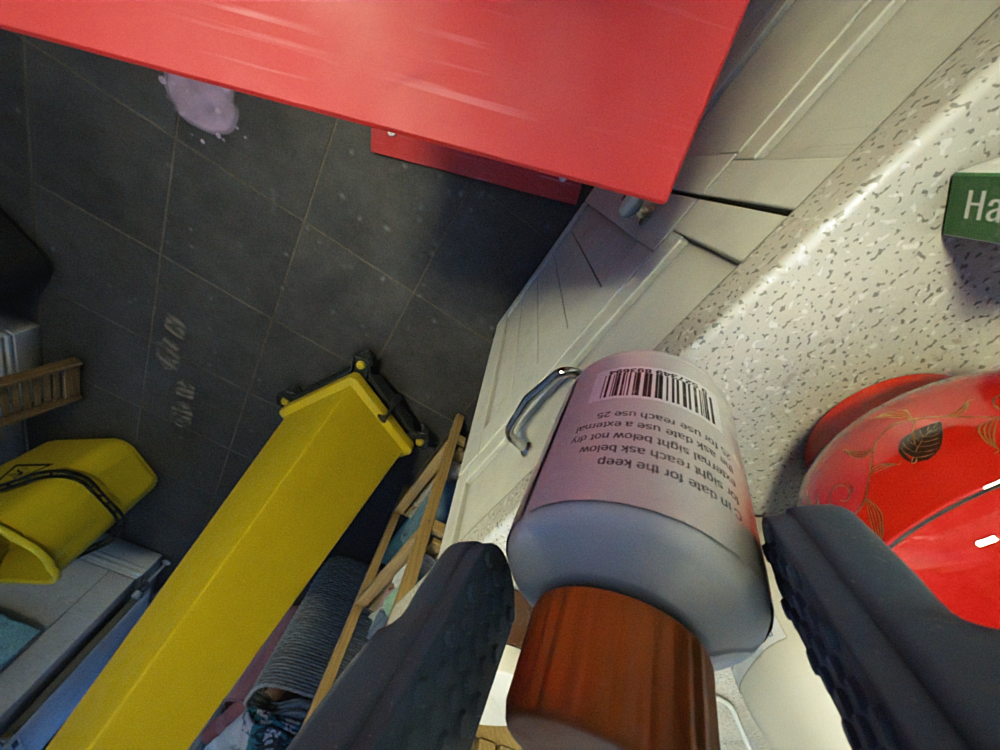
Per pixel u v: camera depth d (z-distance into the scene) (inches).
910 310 5.73
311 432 35.88
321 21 5.34
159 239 40.21
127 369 49.92
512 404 17.94
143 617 24.96
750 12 19.16
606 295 14.61
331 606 60.70
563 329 18.12
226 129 34.25
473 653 2.27
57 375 48.56
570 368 11.91
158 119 34.29
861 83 8.32
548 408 14.31
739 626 2.03
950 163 4.75
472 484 17.59
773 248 5.91
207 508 64.48
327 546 32.65
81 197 38.57
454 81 5.57
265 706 58.11
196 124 34.25
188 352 47.65
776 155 9.79
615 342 12.25
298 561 30.00
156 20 5.49
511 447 15.61
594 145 5.84
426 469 47.37
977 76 4.41
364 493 38.07
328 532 33.14
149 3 5.40
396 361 45.75
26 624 57.10
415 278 40.10
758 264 6.02
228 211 38.07
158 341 47.15
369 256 39.27
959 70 4.66
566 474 2.47
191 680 22.20
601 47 5.24
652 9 5.00
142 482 58.41
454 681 2.07
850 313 5.83
